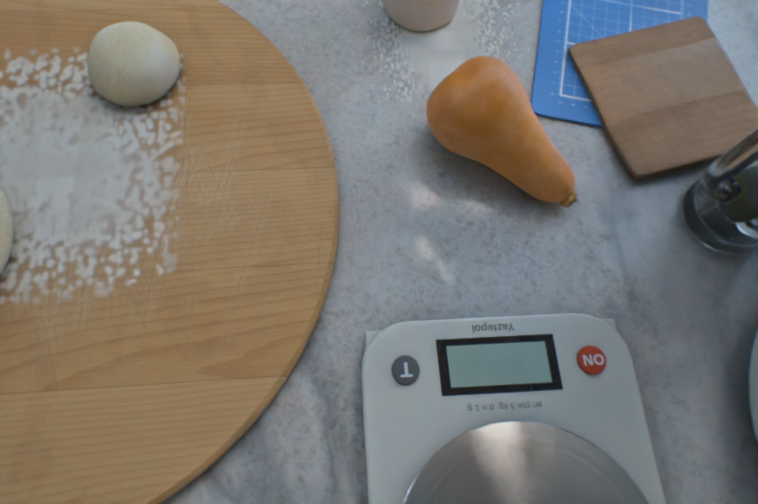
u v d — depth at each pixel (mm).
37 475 308
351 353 351
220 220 363
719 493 330
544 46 435
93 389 324
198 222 362
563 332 336
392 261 373
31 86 393
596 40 433
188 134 384
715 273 377
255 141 384
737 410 347
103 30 371
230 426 319
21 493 305
